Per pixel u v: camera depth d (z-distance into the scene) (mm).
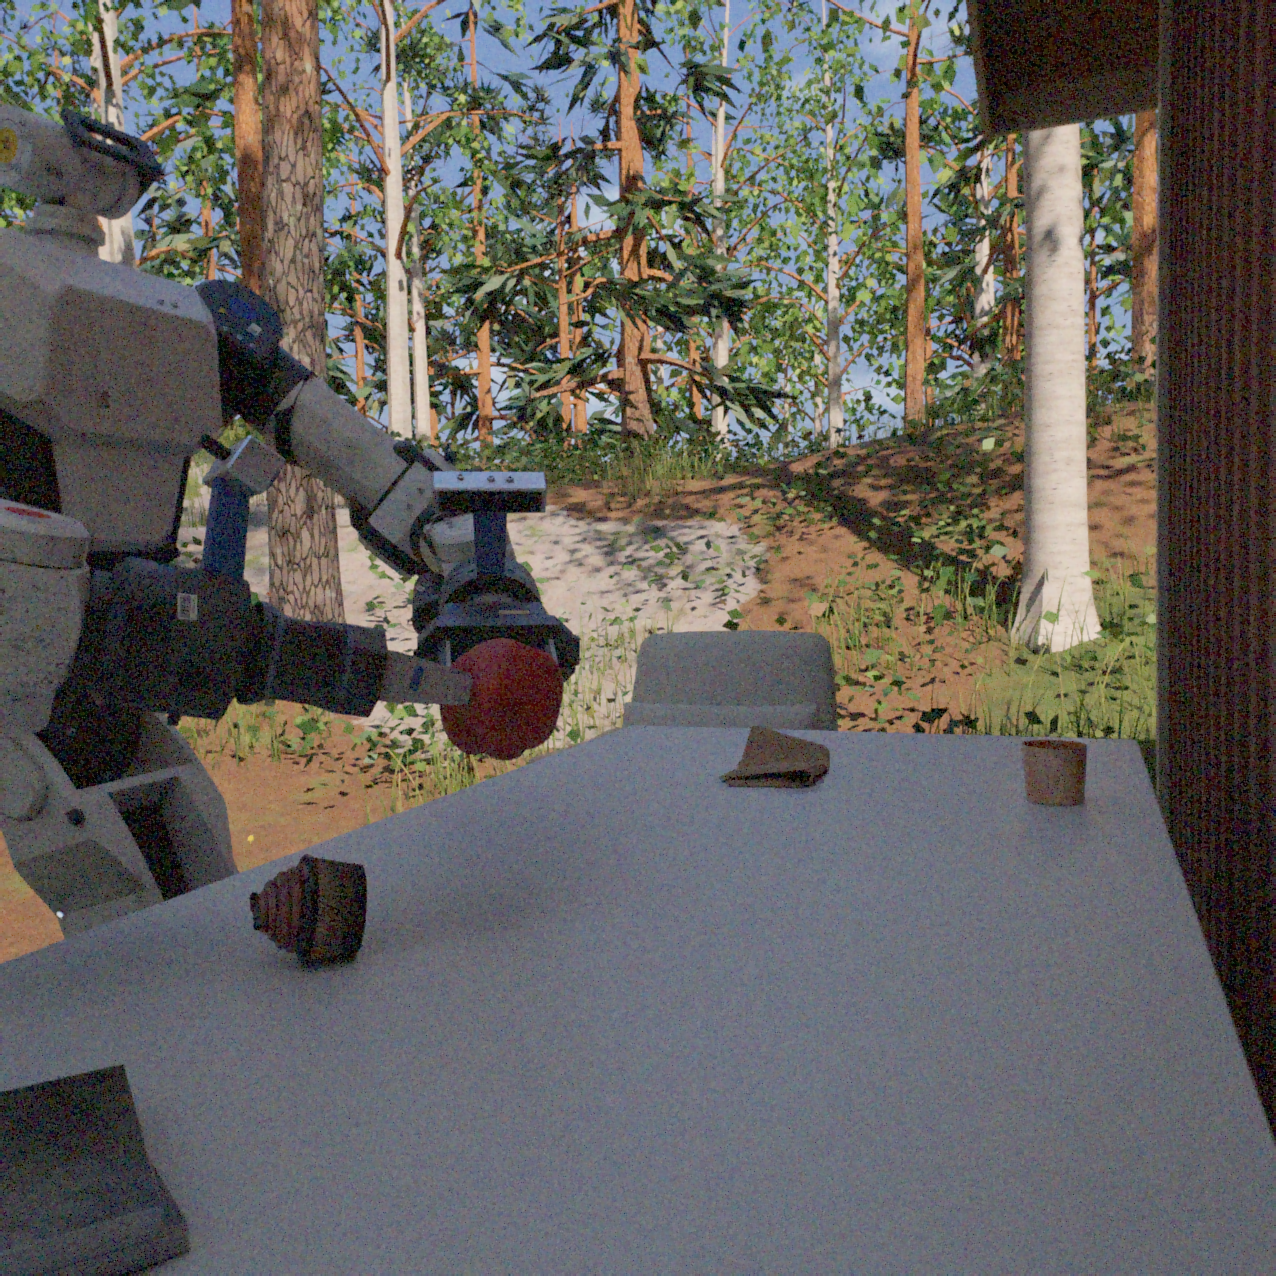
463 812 1119
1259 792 1148
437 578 1045
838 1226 405
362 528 1243
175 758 1099
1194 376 1838
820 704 3151
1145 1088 506
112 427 977
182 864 1070
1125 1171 438
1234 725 1315
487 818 1089
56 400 923
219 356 1169
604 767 1355
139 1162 420
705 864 899
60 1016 623
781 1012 598
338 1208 425
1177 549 2230
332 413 1229
